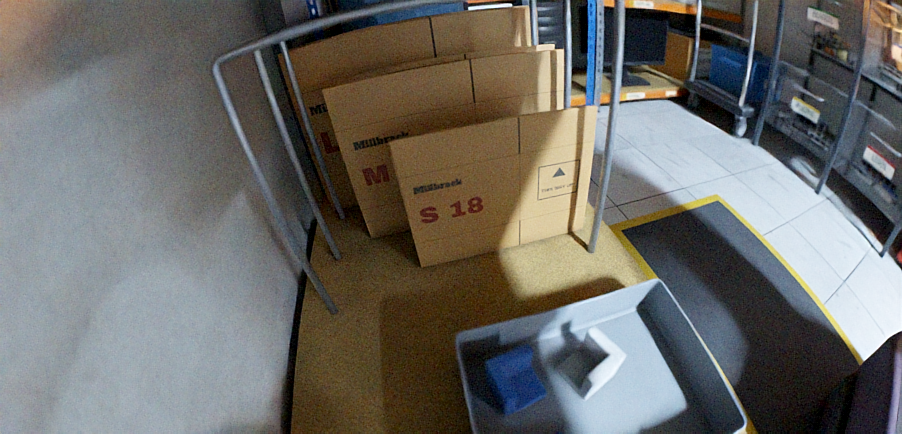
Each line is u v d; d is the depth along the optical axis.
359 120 0.536
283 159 0.685
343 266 0.640
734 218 0.779
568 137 0.500
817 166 0.913
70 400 0.101
